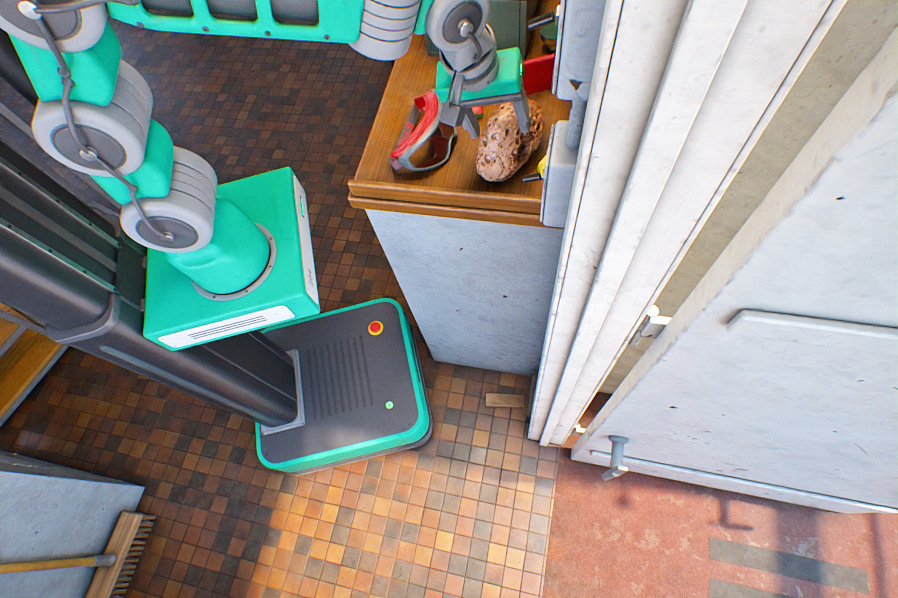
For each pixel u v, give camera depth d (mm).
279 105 2362
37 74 463
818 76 481
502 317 1237
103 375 1888
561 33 381
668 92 294
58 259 682
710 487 1451
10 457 1557
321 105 2323
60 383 1899
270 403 1271
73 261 715
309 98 2354
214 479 1664
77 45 435
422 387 1531
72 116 491
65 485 1386
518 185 825
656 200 385
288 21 2615
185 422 1762
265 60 2511
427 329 1441
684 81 285
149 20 437
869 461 837
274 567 1525
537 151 848
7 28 415
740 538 1389
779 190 346
